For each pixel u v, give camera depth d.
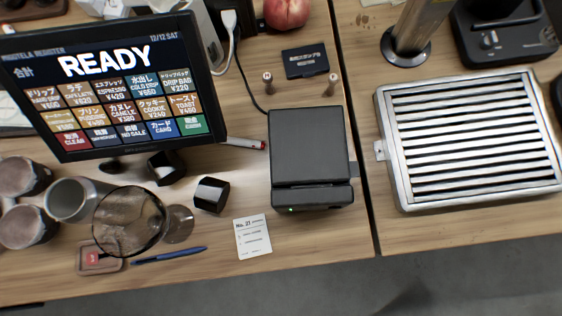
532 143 0.533
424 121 0.548
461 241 0.529
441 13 0.493
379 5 0.645
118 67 0.384
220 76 0.618
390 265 1.369
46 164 0.587
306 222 0.545
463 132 0.568
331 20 0.692
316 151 0.455
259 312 1.342
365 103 0.594
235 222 0.543
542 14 0.580
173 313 1.353
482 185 0.544
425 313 1.319
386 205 0.548
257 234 0.537
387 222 0.541
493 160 0.528
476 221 0.536
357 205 0.549
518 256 1.360
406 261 1.371
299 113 0.470
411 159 0.533
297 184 0.451
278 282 1.368
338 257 0.530
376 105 0.573
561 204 0.538
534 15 0.593
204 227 0.549
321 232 0.540
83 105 0.412
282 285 1.365
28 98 0.400
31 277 0.539
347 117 0.589
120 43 0.366
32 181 0.518
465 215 0.539
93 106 0.413
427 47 0.609
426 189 0.520
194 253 0.539
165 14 0.358
